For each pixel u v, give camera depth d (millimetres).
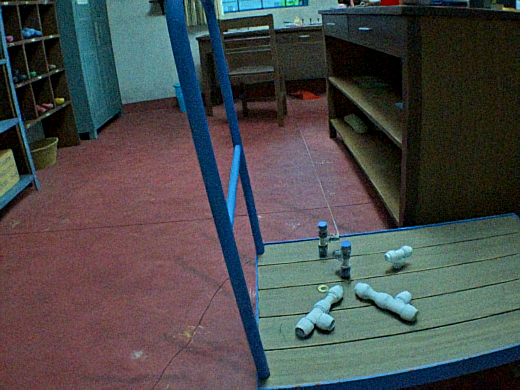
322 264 1141
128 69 4185
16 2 2314
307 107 3750
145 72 4208
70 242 1808
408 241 1196
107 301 1385
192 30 4040
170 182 2375
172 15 501
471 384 898
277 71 3029
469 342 791
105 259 1651
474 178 1302
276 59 2982
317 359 820
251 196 1145
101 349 1158
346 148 2624
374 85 2241
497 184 1314
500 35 1094
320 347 852
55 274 1563
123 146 3193
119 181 2478
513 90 1170
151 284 1469
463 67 1142
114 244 1763
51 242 1821
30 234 1916
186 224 1881
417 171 1276
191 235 1783
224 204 622
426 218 1362
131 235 1827
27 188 2556
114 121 4118
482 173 1294
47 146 2841
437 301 934
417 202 1323
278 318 954
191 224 1876
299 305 991
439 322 866
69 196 2338
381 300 927
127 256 1662
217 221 628
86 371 1070
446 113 1205
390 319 903
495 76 1152
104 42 3782
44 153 2855
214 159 594
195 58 4168
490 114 1206
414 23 1078
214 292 1400
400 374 751
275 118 3479
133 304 1364
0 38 2080
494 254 1069
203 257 1613
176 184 2337
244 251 1628
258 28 3550
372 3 1415
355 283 1045
